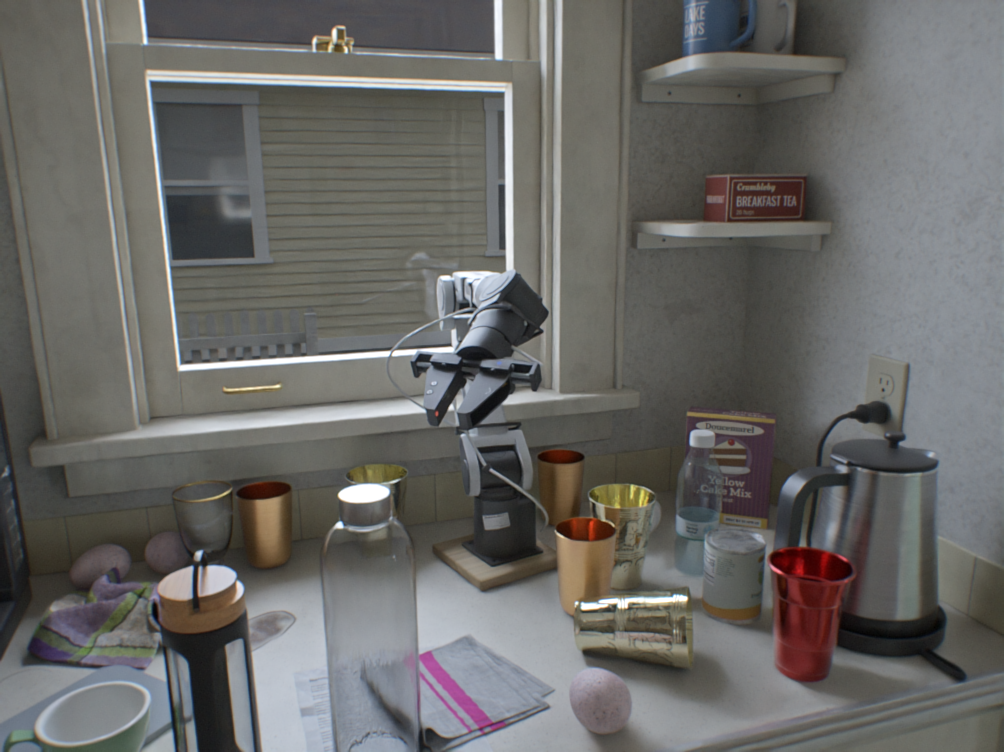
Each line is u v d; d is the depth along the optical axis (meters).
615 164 1.269
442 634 0.990
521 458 1.141
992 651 0.943
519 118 1.265
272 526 1.140
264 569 1.167
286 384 1.247
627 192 1.276
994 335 0.957
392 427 1.212
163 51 1.093
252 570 1.165
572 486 1.276
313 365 1.254
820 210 1.223
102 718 0.779
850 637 0.942
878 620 0.935
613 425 1.399
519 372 0.898
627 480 1.426
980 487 0.994
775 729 0.809
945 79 0.992
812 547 0.921
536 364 0.884
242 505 1.132
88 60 1.018
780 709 0.840
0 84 0.987
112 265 1.080
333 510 1.270
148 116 1.105
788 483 0.945
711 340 1.421
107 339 1.099
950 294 1.012
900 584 0.926
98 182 1.052
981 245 0.964
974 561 1.004
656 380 1.405
